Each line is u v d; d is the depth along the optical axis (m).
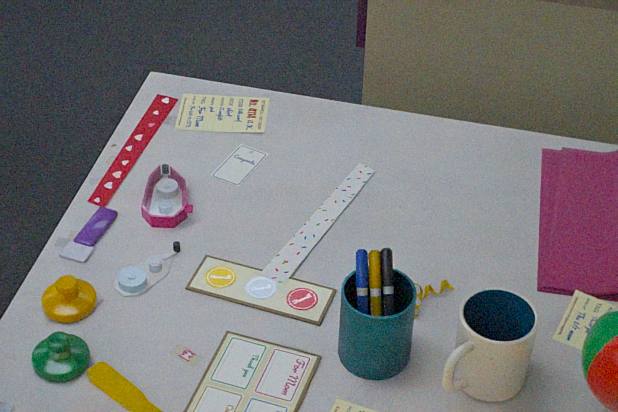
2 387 1.302
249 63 3.402
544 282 1.437
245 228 1.505
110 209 1.514
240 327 1.376
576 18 2.020
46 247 1.471
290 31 3.532
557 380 1.326
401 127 1.671
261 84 3.325
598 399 1.239
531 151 1.636
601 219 1.522
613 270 1.441
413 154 1.626
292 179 1.580
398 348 1.296
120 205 1.534
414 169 1.602
